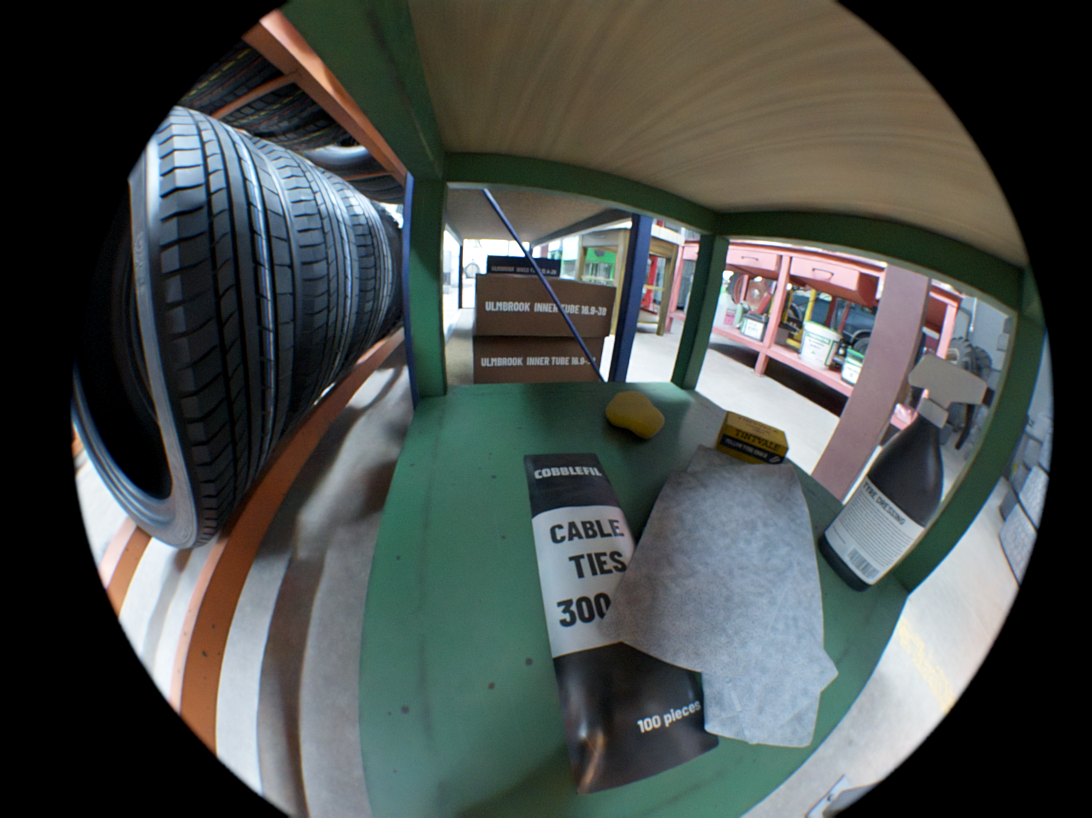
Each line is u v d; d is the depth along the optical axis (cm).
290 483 33.5
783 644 12.0
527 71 11.8
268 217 15.0
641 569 18.7
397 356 118.7
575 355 70.8
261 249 15.1
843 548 17.4
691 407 51.8
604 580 17.8
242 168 8.6
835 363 147.2
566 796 5.1
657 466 34.2
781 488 26.0
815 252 102.1
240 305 14.0
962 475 8.3
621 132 21.5
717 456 36.4
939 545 9.1
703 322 53.3
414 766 5.3
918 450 11.2
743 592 15.6
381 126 12.3
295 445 36.5
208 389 11.3
